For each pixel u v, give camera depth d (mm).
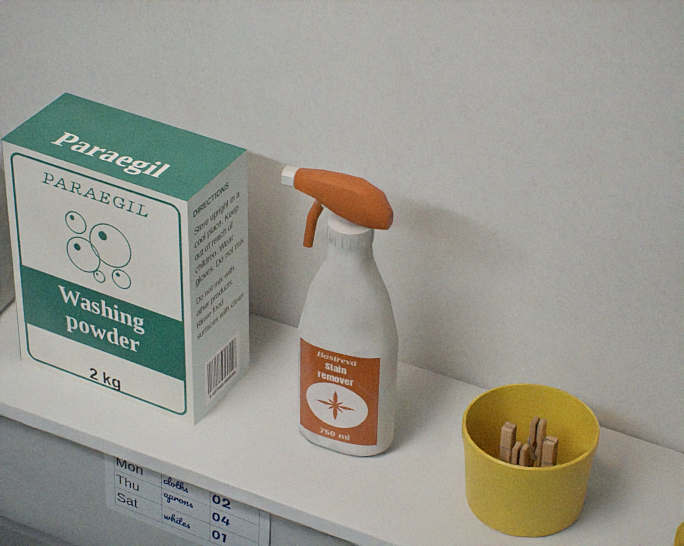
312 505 1810
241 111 1922
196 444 1876
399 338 1975
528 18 1722
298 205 1949
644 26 1674
